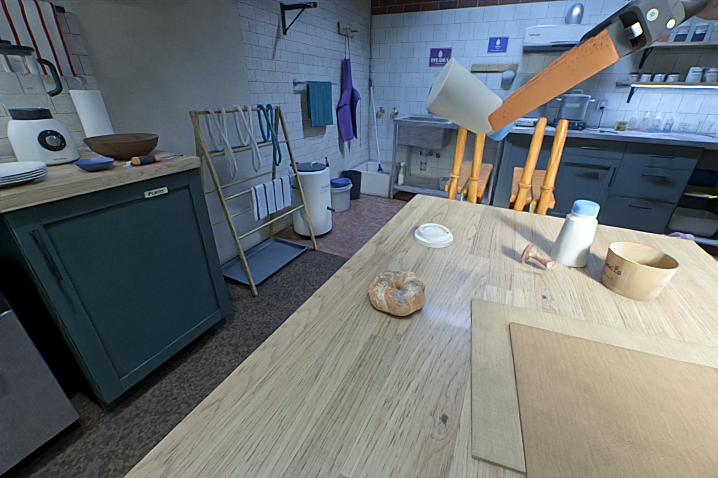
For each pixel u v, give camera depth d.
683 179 2.428
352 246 2.558
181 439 0.262
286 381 0.315
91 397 1.283
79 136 1.375
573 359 0.340
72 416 1.074
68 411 1.060
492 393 0.304
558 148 0.779
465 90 0.345
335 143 3.382
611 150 2.561
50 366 1.394
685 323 0.411
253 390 0.305
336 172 3.526
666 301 0.455
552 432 0.267
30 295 1.029
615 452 0.253
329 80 3.046
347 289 0.462
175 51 1.676
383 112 3.909
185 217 1.295
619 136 2.488
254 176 2.157
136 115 1.564
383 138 4.056
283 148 2.624
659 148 2.421
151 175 1.112
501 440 0.263
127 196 1.071
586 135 2.582
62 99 1.300
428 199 0.850
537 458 0.247
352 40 3.288
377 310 0.420
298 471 0.242
